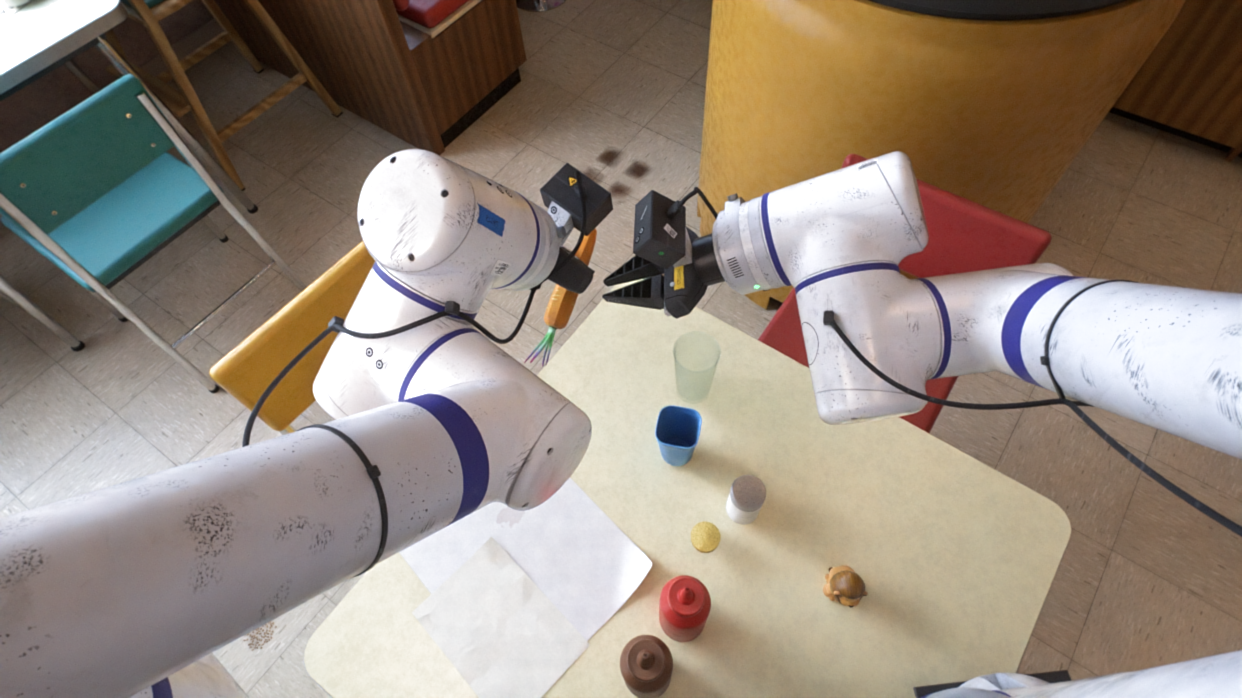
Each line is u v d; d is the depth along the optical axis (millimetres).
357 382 596
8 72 1613
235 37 2571
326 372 609
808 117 1459
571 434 549
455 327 596
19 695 269
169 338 2115
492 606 969
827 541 996
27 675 270
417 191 536
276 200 2387
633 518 1025
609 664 926
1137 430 1842
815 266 657
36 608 276
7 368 2083
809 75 1384
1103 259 2123
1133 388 458
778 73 1441
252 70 2742
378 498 412
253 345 1103
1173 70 2182
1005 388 1918
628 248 2221
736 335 1177
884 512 1014
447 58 2268
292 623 1681
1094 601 1634
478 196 557
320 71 2498
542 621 956
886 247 646
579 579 983
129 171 1548
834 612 948
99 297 2041
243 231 2321
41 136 1368
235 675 1628
